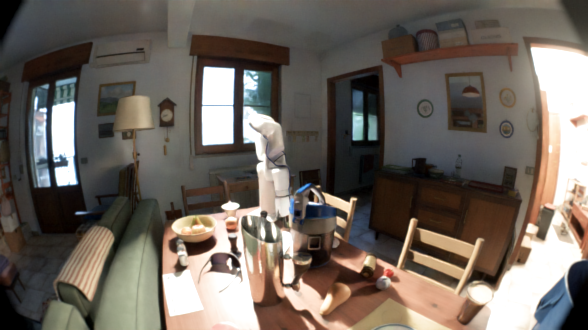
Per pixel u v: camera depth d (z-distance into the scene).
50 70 0.934
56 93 1.915
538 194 1.249
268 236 0.561
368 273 0.586
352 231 2.433
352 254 0.764
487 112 1.230
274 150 1.079
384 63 2.221
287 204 1.003
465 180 1.447
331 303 0.461
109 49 1.395
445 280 1.215
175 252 0.721
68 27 0.773
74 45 1.102
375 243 2.086
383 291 0.518
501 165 1.149
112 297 0.321
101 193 1.745
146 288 0.470
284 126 3.076
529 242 0.906
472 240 1.120
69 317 0.132
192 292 0.504
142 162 2.053
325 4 1.701
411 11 1.508
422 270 1.449
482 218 1.060
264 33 2.454
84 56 1.266
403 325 0.341
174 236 0.855
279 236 0.540
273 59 2.749
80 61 1.245
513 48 0.702
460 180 1.284
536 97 0.688
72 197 1.518
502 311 0.554
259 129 1.075
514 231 0.818
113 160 1.823
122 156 1.891
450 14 1.256
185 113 2.283
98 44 1.381
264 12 1.883
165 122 2.083
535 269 0.655
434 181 1.487
